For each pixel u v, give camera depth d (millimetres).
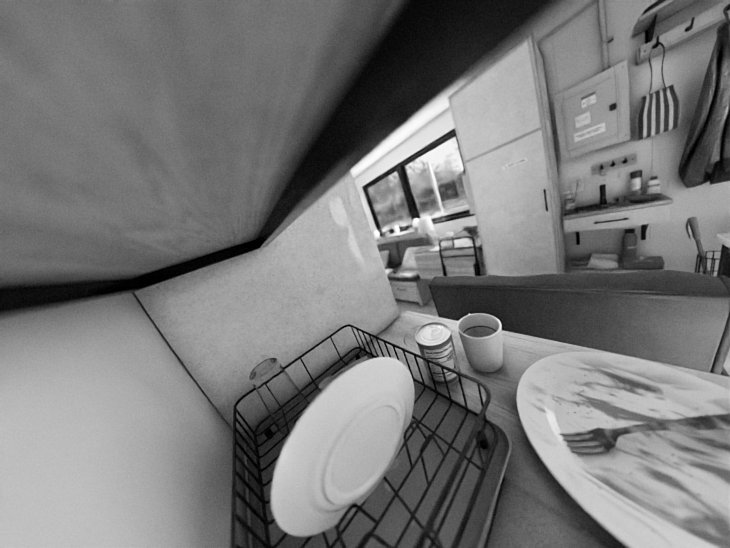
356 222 582
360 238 590
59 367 142
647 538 138
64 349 152
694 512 145
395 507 220
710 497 148
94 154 51
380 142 78
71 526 103
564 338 517
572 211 1354
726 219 950
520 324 594
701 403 198
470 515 194
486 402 207
